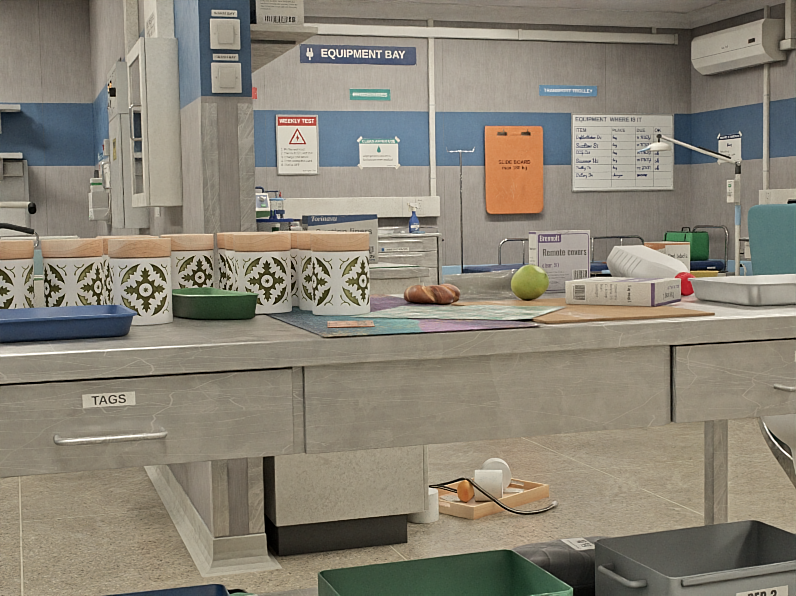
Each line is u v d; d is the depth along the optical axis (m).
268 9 3.603
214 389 1.670
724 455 2.772
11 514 4.284
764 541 2.398
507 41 9.177
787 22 8.359
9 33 7.701
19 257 1.981
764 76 8.700
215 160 3.473
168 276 1.966
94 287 2.030
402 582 2.182
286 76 8.673
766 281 2.314
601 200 9.508
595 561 2.286
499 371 1.803
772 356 1.946
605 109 9.467
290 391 1.704
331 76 8.774
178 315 2.058
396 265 3.858
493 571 2.240
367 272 2.057
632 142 9.553
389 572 2.173
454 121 9.088
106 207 6.744
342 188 8.854
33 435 1.600
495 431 1.807
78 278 2.010
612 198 9.537
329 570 2.136
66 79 7.827
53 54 7.792
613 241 9.564
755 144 8.884
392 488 3.771
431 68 8.977
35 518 4.221
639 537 2.332
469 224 9.179
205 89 3.453
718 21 9.281
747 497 4.334
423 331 1.741
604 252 9.546
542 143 9.273
